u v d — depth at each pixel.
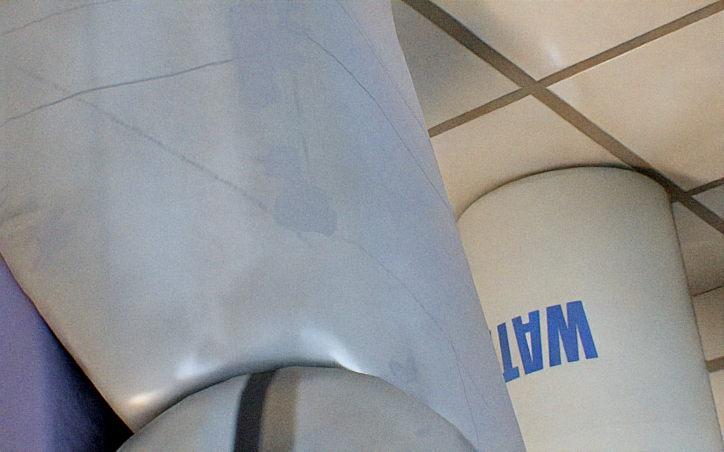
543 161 0.446
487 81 0.398
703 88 0.415
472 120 0.418
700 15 0.380
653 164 0.457
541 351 0.427
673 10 0.376
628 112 0.424
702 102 0.423
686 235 0.511
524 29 0.376
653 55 0.396
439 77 0.394
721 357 0.551
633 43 0.389
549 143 0.436
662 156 0.452
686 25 0.383
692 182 0.472
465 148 0.433
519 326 0.434
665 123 0.432
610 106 0.419
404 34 0.372
